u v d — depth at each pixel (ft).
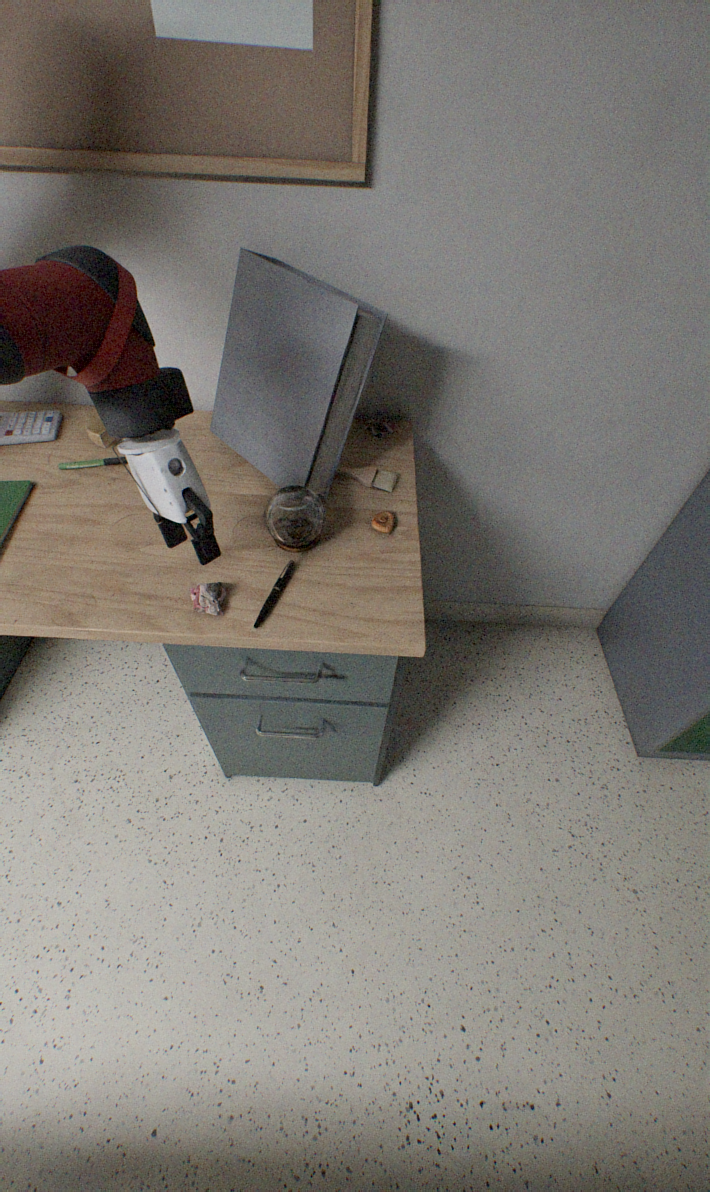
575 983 3.499
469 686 4.968
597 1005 3.426
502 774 4.419
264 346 2.751
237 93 2.321
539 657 5.208
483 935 3.662
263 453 2.971
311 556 2.712
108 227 2.789
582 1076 3.199
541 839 4.089
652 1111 3.108
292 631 2.395
